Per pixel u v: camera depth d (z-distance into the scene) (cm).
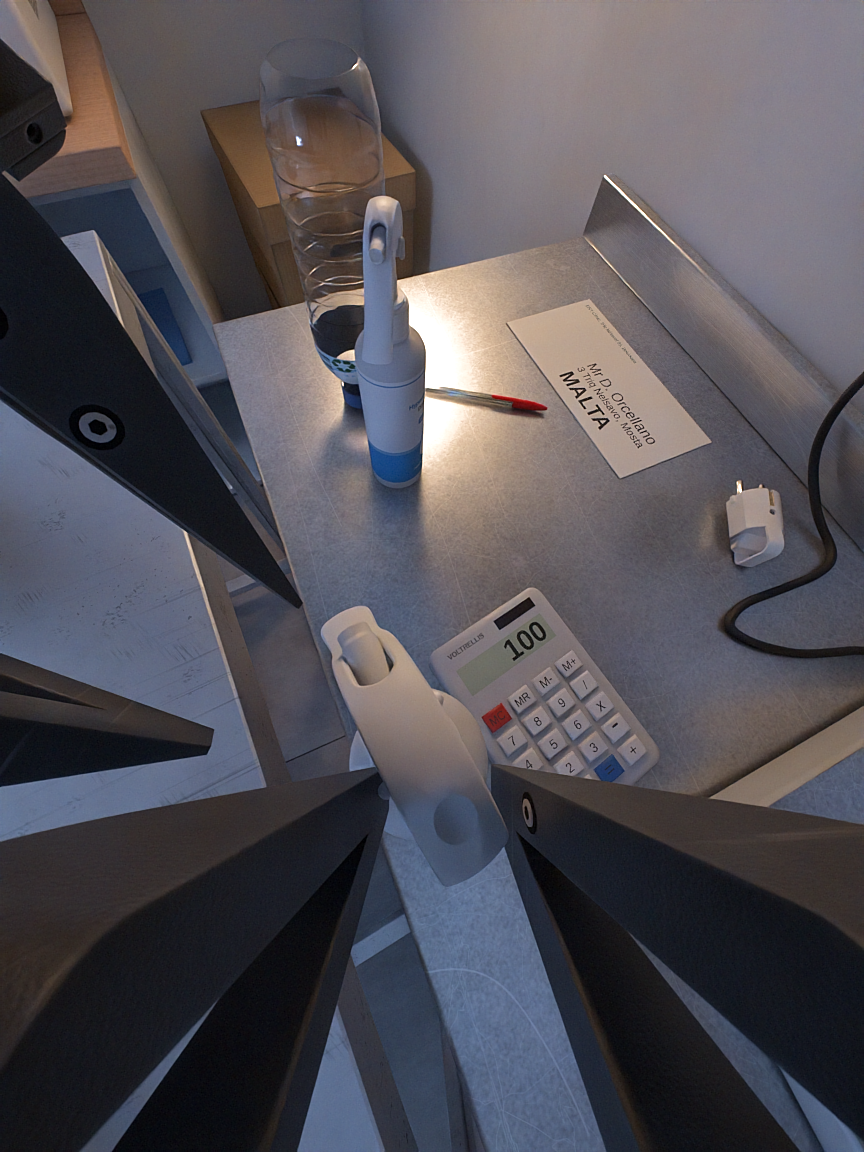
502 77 52.8
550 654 27.3
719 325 37.3
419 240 93.5
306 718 110.0
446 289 43.5
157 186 74.4
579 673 27.0
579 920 5.4
